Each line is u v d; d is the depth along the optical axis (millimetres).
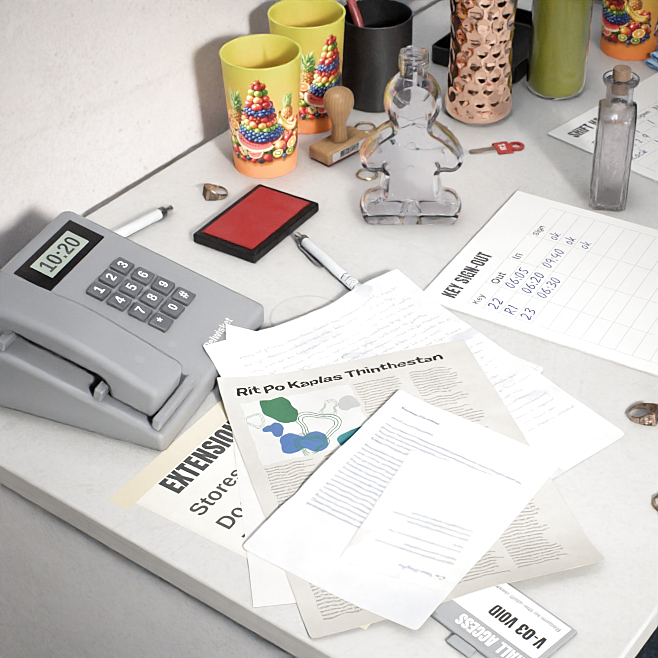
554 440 1083
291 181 1407
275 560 984
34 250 1181
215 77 1484
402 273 1256
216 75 1484
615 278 1256
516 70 1562
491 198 1375
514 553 984
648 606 947
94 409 1079
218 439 1091
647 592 957
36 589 1194
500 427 1094
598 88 1561
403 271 1275
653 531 1004
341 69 1467
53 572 1157
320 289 1254
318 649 924
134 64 1372
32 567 1177
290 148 1403
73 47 1295
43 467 1069
